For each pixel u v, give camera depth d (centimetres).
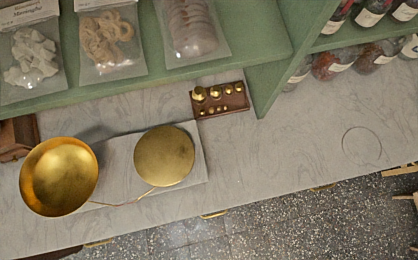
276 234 159.5
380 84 87.3
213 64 44.2
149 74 43.6
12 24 44.2
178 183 68.6
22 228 74.5
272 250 157.2
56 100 42.3
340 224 161.3
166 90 85.9
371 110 84.9
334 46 46.9
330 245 158.2
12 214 75.5
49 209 60.6
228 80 87.0
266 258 156.0
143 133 71.9
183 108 84.3
